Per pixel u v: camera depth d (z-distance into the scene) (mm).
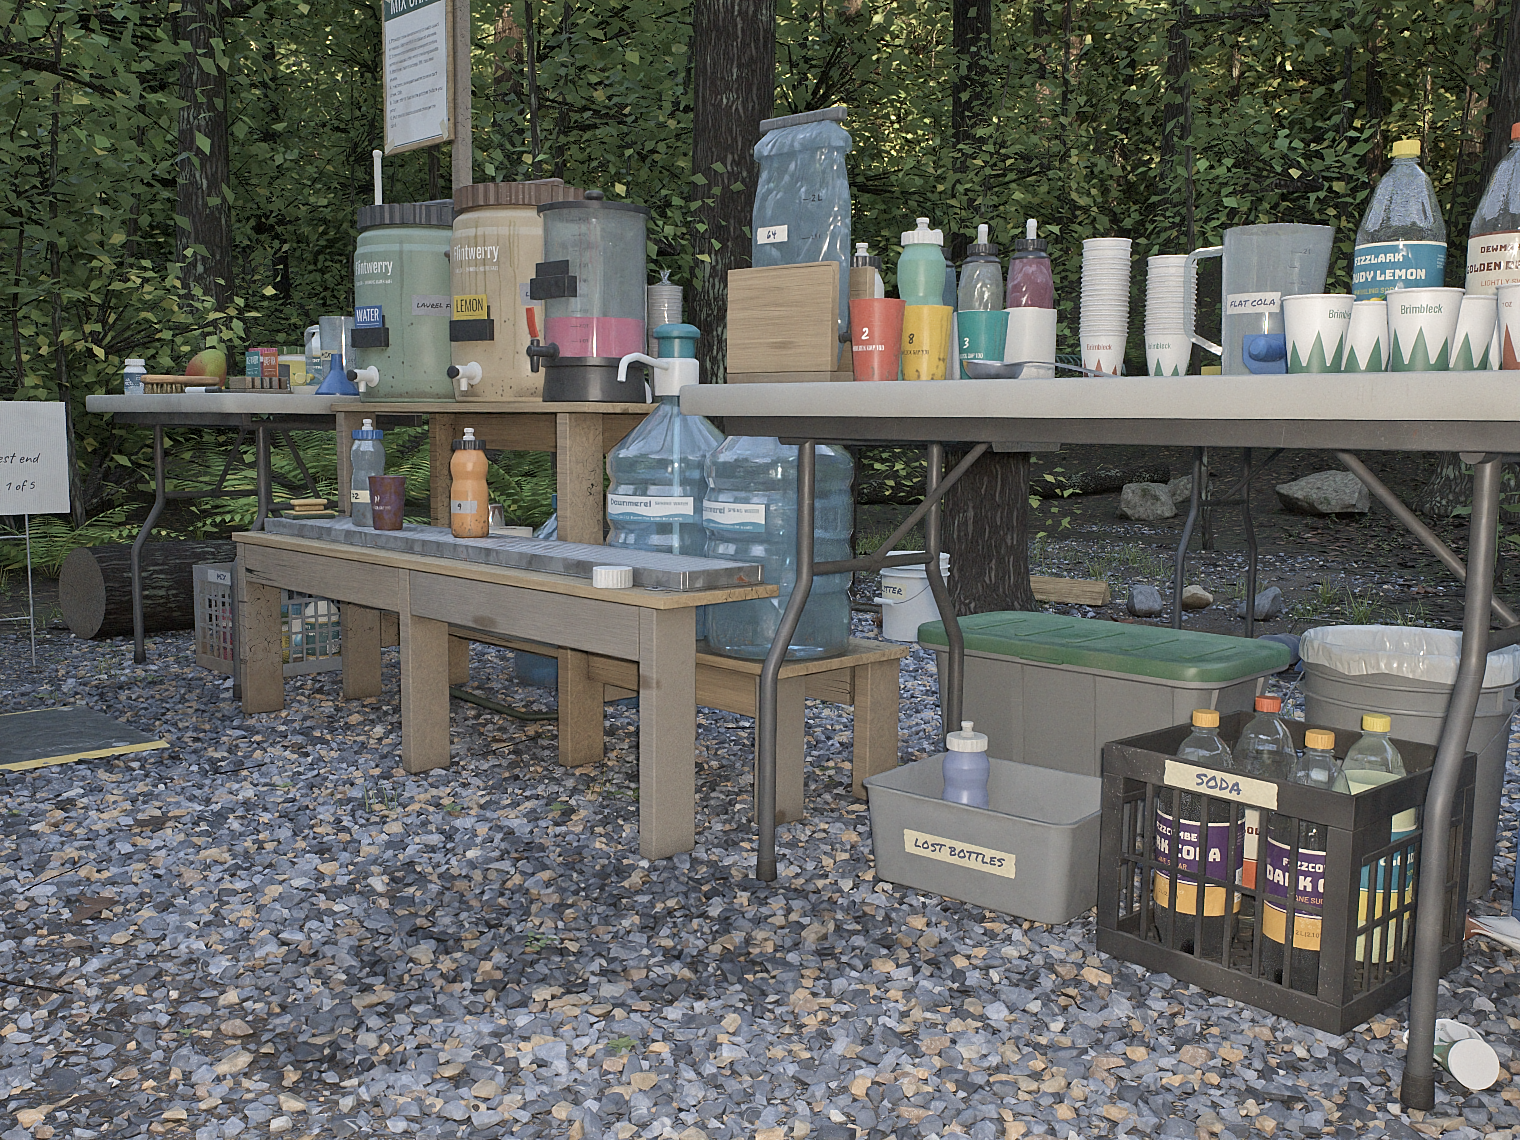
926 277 2073
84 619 4230
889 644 2518
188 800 2467
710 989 1669
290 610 3609
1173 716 2215
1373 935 1579
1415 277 1722
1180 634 2489
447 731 2689
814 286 1912
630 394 2660
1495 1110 1393
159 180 11166
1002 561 4740
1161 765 1696
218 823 2326
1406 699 1951
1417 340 1341
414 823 2351
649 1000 1647
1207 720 1729
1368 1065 1490
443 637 2663
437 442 3435
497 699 3372
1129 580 6110
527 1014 1592
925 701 3405
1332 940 1541
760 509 2294
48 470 3679
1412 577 6309
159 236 15378
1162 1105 1388
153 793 2502
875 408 1741
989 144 10039
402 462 8713
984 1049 1519
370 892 1983
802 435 1923
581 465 2656
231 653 3713
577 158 11879
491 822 2353
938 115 14338
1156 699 2233
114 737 2894
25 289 5026
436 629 2650
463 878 2053
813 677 2544
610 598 2158
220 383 3734
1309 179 7253
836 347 1911
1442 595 5628
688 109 14314
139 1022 1571
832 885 2034
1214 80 17724
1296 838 1568
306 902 1941
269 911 1895
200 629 3740
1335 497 9183
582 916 1914
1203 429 1494
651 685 2103
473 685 3551
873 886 2047
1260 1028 1563
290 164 11781
